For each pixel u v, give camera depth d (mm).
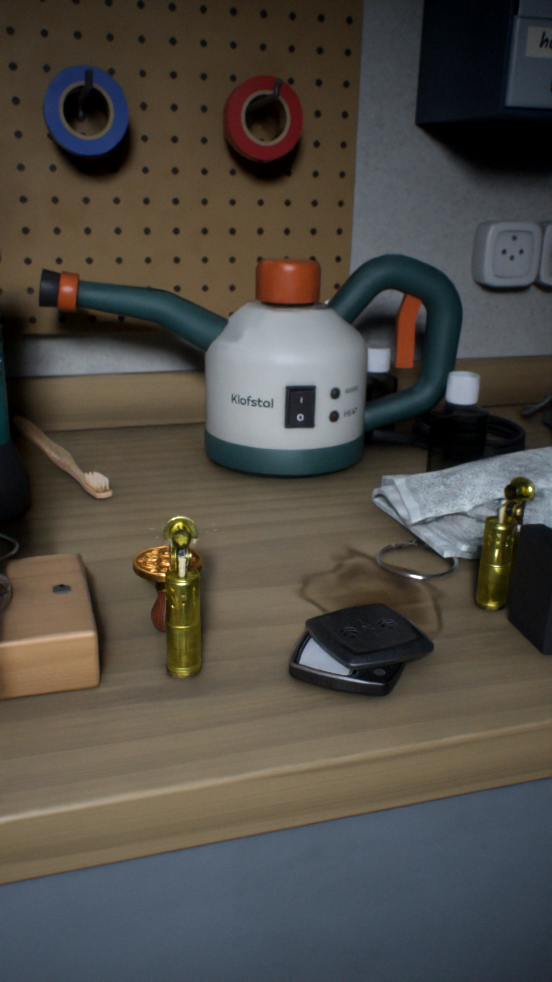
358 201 798
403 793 361
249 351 634
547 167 839
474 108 687
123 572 503
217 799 334
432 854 396
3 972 349
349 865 383
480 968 434
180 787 328
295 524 578
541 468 581
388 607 433
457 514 567
